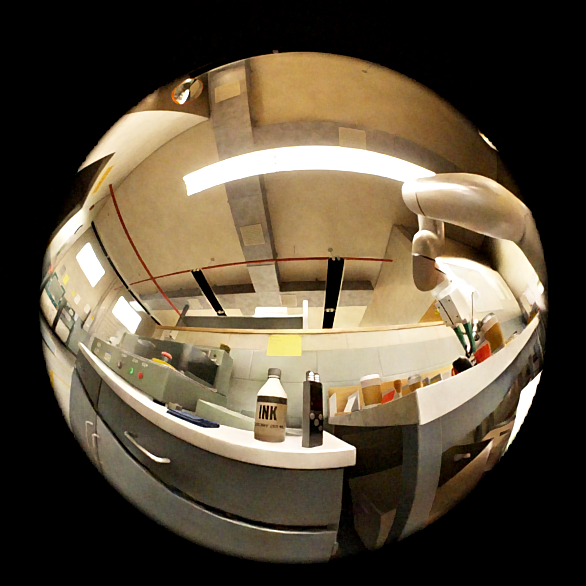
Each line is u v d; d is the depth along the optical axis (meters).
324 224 2.418
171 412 0.211
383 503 0.186
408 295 2.057
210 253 2.876
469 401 0.098
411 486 0.056
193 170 1.561
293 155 1.203
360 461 0.500
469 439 0.286
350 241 2.620
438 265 0.332
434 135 0.636
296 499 0.107
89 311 1.882
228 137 1.070
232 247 2.793
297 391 0.803
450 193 0.096
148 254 2.720
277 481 0.131
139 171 1.147
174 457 0.133
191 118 0.643
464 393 0.084
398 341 0.923
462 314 0.264
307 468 0.138
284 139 1.172
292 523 0.069
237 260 3.029
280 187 1.963
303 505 0.098
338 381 0.817
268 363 0.923
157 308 3.826
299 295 3.233
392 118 0.754
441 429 0.094
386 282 2.807
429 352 0.825
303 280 3.395
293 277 3.342
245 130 1.027
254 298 3.349
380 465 0.455
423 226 0.298
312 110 0.946
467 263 1.514
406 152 1.013
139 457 0.099
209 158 1.463
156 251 2.694
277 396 0.263
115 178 0.724
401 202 1.887
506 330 0.641
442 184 0.103
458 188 0.077
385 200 1.934
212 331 1.087
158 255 2.787
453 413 0.100
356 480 0.317
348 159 1.205
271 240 2.443
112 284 2.952
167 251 2.737
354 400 0.598
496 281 1.204
